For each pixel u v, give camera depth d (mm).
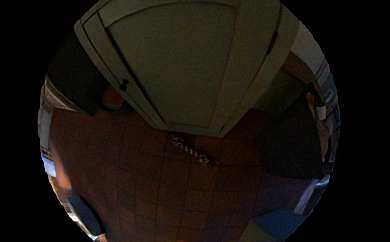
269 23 54
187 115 423
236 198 502
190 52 159
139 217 469
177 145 601
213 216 470
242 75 175
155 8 72
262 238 155
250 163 571
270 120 651
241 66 155
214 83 229
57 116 945
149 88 281
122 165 606
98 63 159
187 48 151
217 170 577
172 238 401
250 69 154
